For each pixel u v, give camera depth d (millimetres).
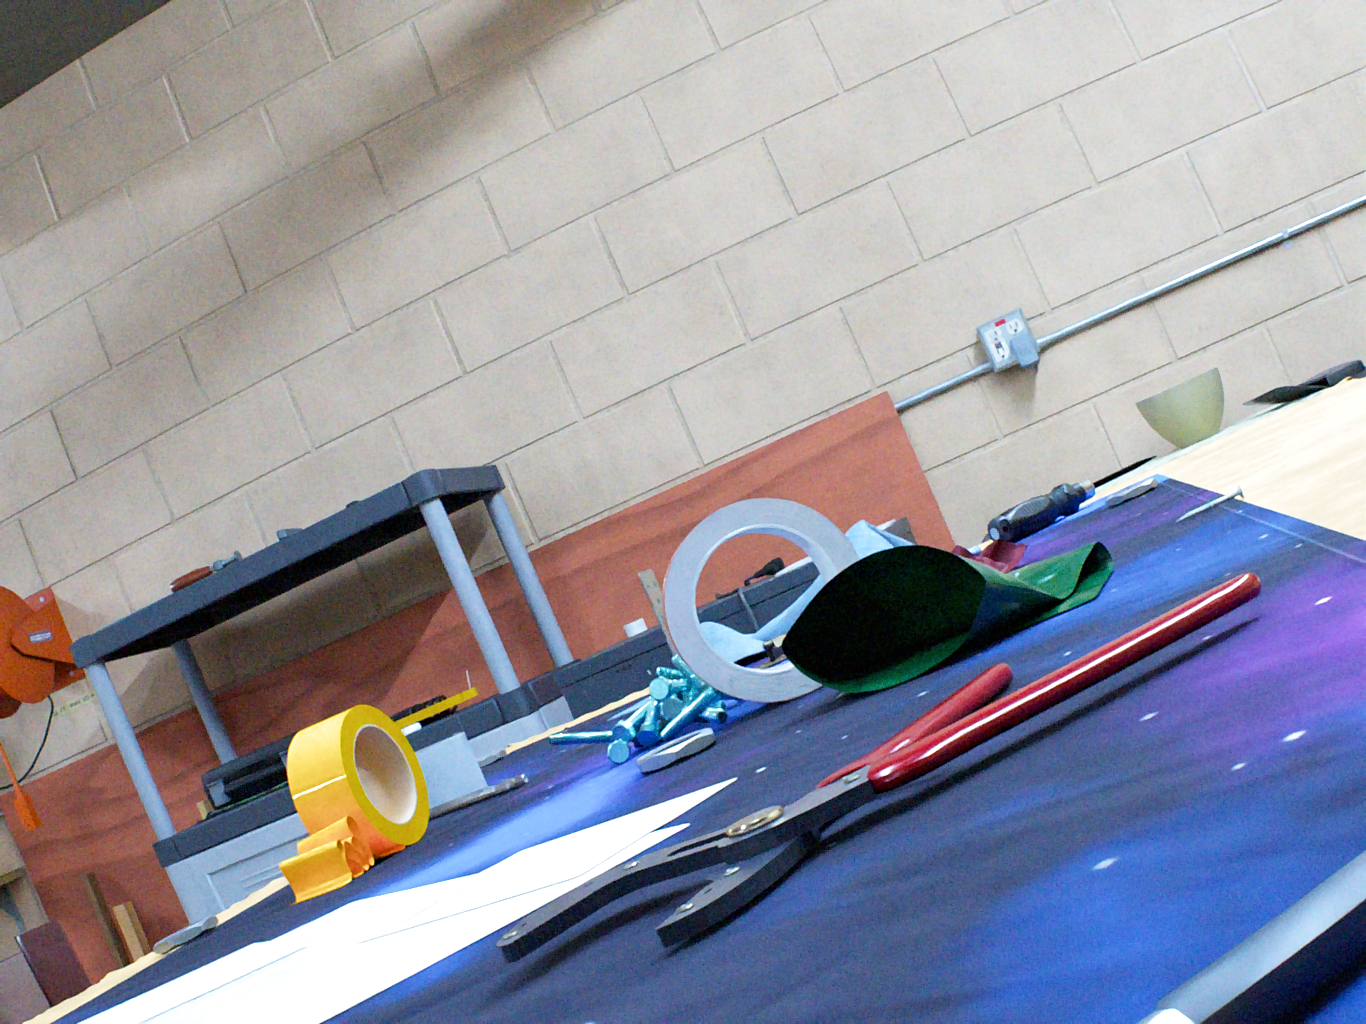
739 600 2953
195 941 993
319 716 3880
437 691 3817
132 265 3941
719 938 392
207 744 3944
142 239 3931
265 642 3926
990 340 3494
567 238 3724
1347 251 3396
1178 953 238
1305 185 3404
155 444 3953
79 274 3969
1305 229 3402
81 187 3956
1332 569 520
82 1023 733
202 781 3628
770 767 670
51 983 1480
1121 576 793
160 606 3410
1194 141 3449
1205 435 3223
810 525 918
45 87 3963
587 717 1723
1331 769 295
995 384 3563
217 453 3921
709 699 979
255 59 3845
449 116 3760
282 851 3398
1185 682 449
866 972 306
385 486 3842
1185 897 263
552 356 3751
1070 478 3544
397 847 1035
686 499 3682
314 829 1017
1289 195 3413
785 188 3627
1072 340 3525
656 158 3674
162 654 3983
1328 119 3384
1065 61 3488
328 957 653
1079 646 618
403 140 3784
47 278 3988
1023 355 3449
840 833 460
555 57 3704
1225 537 753
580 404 3741
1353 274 3397
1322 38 3374
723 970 357
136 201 3927
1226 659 454
